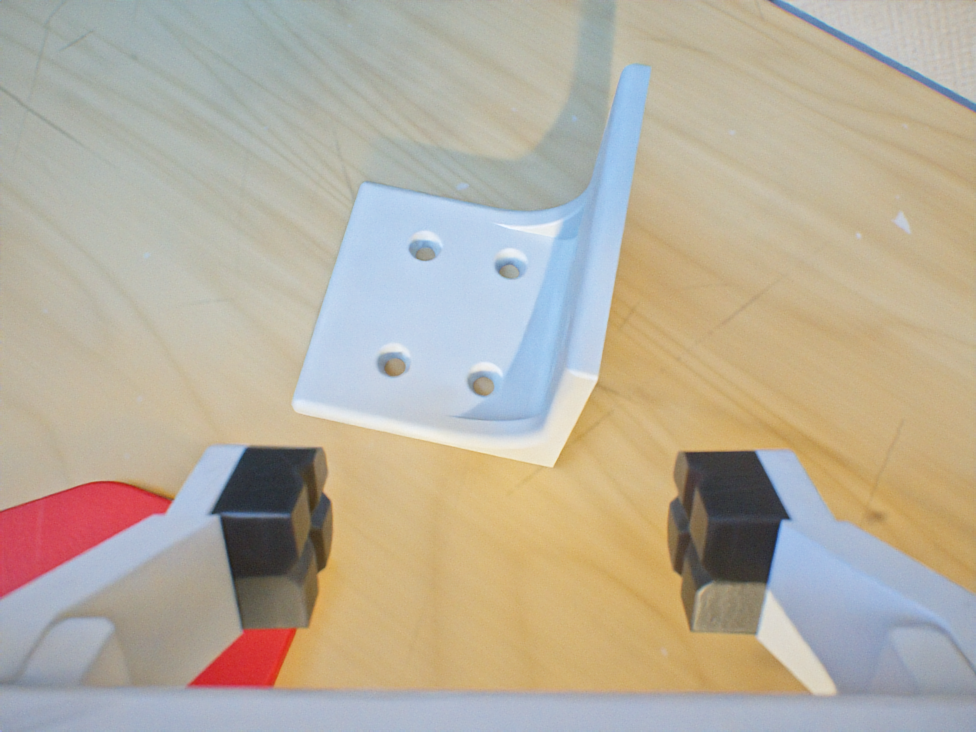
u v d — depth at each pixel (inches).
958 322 7.49
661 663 6.29
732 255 7.63
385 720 2.10
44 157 7.64
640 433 6.95
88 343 7.00
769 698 2.20
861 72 8.50
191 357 7.00
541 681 6.20
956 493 6.90
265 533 3.50
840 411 7.12
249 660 5.97
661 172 7.93
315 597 3.90
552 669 6.23
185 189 7.59
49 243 7.32
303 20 8.38
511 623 6.34
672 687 6.23
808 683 3.50
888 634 2.76
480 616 6.34
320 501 4.16
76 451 6.65
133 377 6.91
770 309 7.44
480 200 7.71
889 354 7.34
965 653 2.69
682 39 8.54
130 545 3.22
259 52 8.21
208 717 2.11
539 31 8.49
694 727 2.09
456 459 6.79
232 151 7.77
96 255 7.30
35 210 7.44
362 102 8.05
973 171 8.12
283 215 7.55
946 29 8.06
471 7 8.56
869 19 8.47
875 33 8.55
